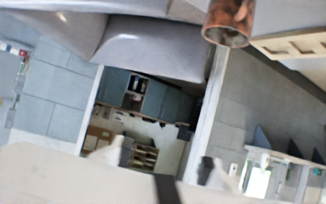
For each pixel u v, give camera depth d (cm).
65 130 142.8
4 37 130.4
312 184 289.7
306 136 273.1
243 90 214.1
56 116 139.9
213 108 197.7
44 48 134.6
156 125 547.5
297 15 43.4
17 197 11.1
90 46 127.9
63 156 14.2
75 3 69.0
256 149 205.1
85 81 147.5
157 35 120.6
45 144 137.3
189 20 116.4
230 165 210.5
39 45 133.1
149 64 126.0
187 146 579.0
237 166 215.0
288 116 251.2
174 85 518.7
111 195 12.5
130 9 63.9
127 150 17.9
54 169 13.1
